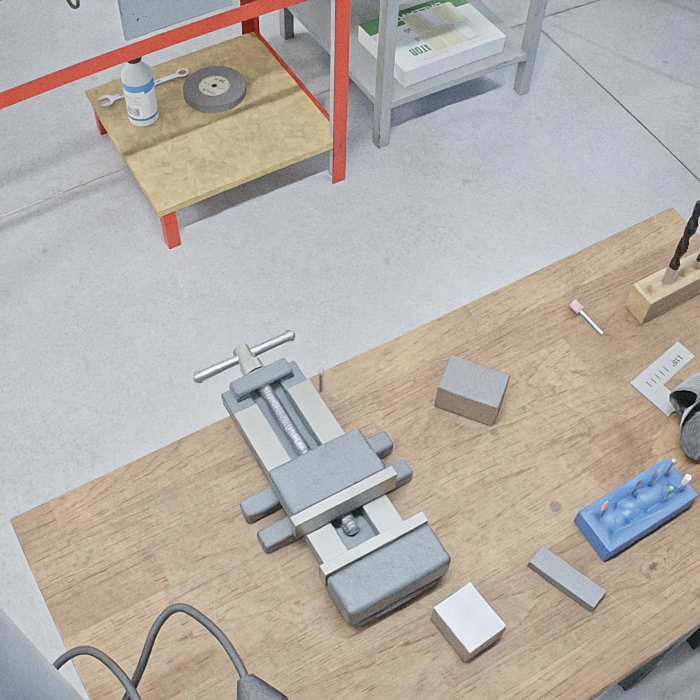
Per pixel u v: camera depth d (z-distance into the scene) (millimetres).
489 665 798
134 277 2097
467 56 2295
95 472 1832
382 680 789
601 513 846
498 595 834
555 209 2247
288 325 2038
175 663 790
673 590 838
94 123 2368
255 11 1746
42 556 838
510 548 859
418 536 808
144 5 1608
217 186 2076
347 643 806
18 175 2263
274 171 2286
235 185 2097
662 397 951
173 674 785
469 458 909
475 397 905
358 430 863
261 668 791
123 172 2274
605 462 910
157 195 2058
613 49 2600
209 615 815
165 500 875
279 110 2216
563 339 988
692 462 912
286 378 927
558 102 2461
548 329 995
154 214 2201
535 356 976
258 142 2155
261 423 896
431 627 816
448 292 2099
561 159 2342
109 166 2284
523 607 828
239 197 2236
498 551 857
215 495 879
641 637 813
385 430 923
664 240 1070
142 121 2161
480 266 2143
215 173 2098
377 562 794
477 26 2329
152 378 1955
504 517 876
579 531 870
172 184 2077
